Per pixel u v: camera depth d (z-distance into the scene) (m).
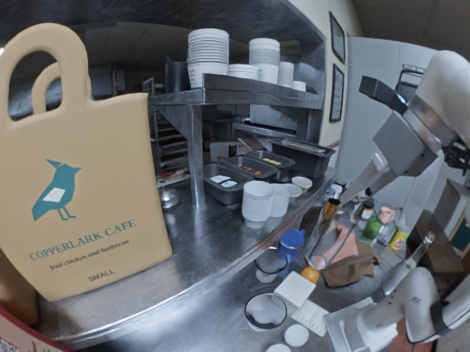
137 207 0.209
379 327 0.169
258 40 0.410
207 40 0.296
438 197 1.322
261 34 0.613
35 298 0.110
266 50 0.415
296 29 0.484
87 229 0.167
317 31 0.473
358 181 0.204
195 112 0.340
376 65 0.708
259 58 0.434
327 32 0.539
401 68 0.575
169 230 0.345
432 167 0.567
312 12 0.422
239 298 0.427
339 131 0.990
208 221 0.379
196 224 0.368
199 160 0.386
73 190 0.146
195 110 0.338
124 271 0.216
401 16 0.607
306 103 0.553
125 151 0.179
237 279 0.494
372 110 0.844
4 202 0.081
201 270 0.257
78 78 0.116
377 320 0.182
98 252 0.182
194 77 0.341
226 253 0.294
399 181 0.789
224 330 0.329
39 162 0.111
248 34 0.626
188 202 0.448
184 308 0.387
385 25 0.931
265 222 0.376
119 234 0.200
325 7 0.481
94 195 0.166
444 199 1.136
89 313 0.143
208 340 0.299
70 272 0.154
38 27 0.058
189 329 0.326
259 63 0.437
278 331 0.315
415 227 1.060
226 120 4.500
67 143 0.130
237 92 0.335
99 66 3.308
